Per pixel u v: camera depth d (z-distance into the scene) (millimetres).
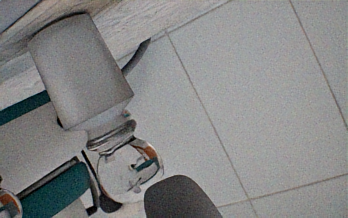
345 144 645
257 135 710
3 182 516
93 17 195
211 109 734
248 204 760
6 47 158
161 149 809
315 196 696
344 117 633
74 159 752
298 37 628
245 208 766
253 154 724
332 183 675
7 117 545
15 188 531
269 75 667
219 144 748
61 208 664
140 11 261
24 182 543
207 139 756
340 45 603
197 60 716
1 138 531
